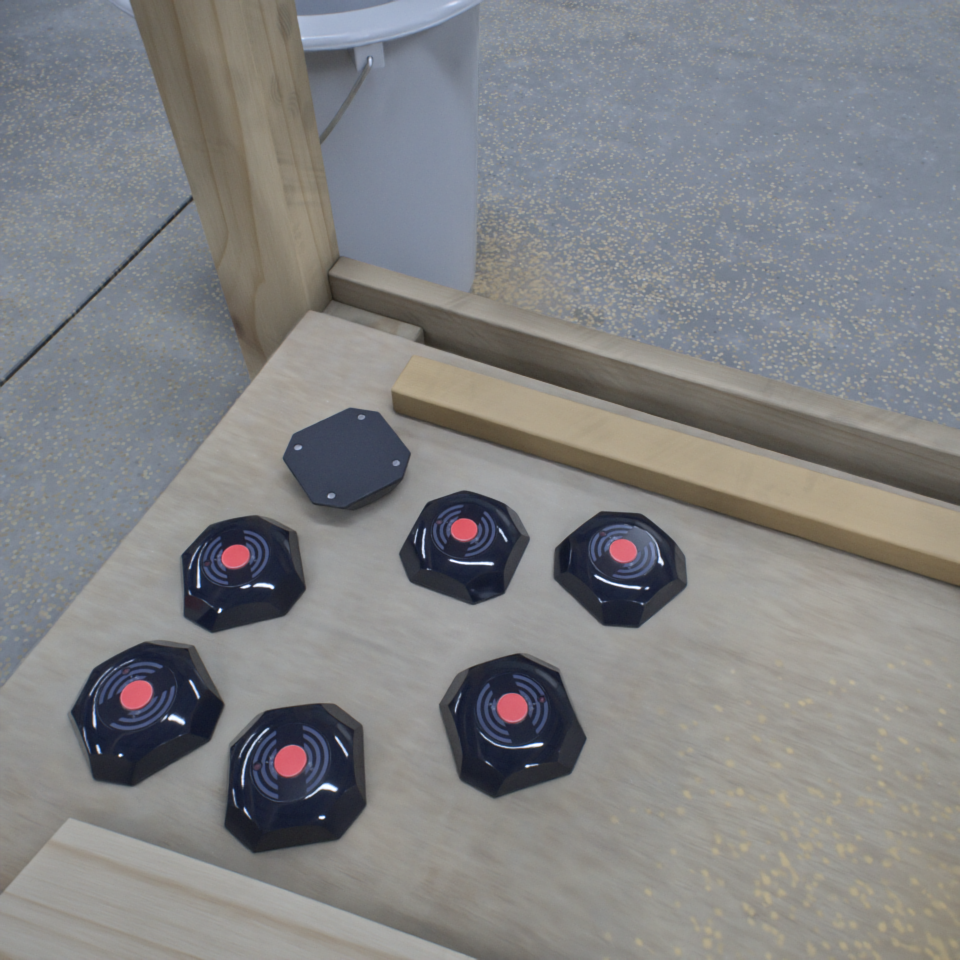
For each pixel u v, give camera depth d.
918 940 0.380
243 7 0.459
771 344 0.836
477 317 0.587
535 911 0.386
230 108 0.509
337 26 0.572
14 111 1.063
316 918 0.369
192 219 0.951
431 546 0.473
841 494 0.487
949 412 0.785
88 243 0.928
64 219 0.951
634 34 1.159
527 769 0.407
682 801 0.412
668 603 0.471
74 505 0.736
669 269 0.899
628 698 0.440
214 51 0.485
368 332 0.593
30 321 0.862
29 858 0.402
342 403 0.556
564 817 0.408
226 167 0.543
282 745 0.411
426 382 0.539
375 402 0.557
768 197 0.963
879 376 0.810
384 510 0.508
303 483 0.498
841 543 0.484
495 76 1.108
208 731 0.429
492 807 0.411
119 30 1.168
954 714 0.436
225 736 0.432
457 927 0.382
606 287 0.885
